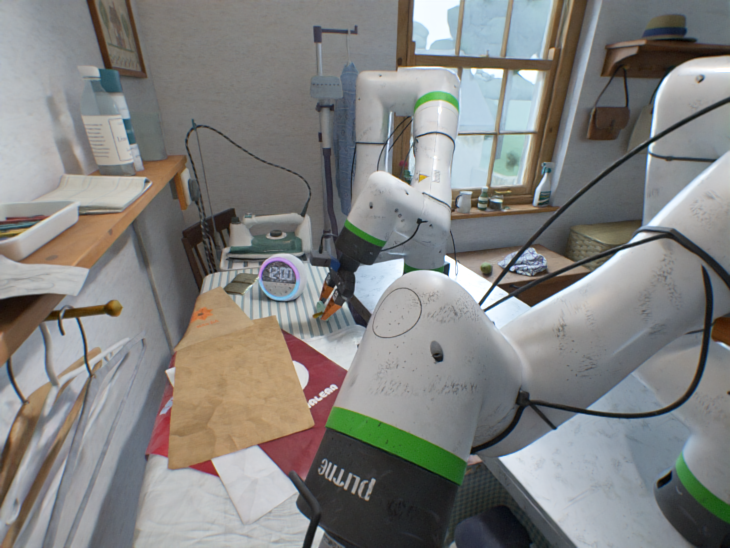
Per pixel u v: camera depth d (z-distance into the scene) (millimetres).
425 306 264
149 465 543
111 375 839
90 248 451
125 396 563
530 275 1940
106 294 863
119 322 915
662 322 310
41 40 716
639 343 313
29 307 328
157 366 1151
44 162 678
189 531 458
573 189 2347
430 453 224
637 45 1835
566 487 622
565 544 564
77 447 415
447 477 227
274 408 634
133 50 1269
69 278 354
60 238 478
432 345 251
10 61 615
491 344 274
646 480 635
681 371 559
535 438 340
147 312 1120
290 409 633
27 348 573
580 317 326
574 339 320
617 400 801
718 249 295
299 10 1544
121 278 959
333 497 217
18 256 405
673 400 565
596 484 627
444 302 264
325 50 1633
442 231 830
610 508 591
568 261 2120
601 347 314
